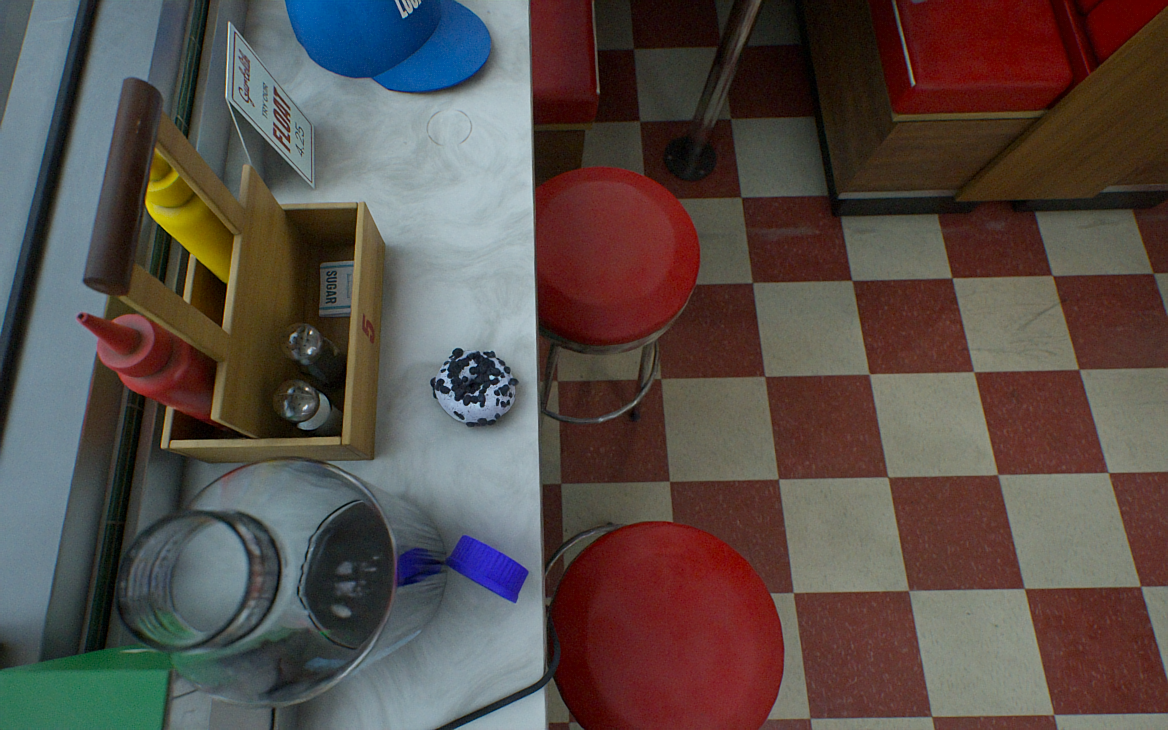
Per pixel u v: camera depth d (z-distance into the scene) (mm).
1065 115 1225
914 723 1287
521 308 558
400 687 472
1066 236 1597
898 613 1348
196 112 564
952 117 1258
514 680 472
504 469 517
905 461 1441
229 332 415
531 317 556
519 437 525
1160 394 1475
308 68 638
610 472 1446
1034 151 1333
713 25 1810
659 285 850
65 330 456
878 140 1341
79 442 432
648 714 700
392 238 581
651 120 1720
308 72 637
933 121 1268
